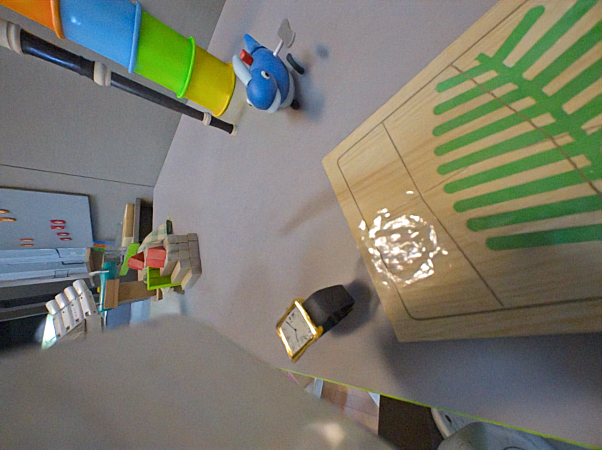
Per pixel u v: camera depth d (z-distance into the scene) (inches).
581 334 3.10
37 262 72.22
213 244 14.40
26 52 7.00
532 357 3.43
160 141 29.15
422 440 7.16
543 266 3.13
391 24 5.72
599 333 2.99
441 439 7.01
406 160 4.73
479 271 3.66
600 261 2.77
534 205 3.24
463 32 4.47
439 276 4.10
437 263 4.14
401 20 5.51
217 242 13.89
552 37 3.22
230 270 12.11
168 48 10.88
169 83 12.10
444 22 4.75
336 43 7.19
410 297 4.46
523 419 3.46
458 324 3.83
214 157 15.51
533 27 3.39
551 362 3.28
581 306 2.85
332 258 6.65
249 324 10.12
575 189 2.96
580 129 2.96
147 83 21.40
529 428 3.40
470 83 3.95
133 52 10.15
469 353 4.02
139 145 28.99
